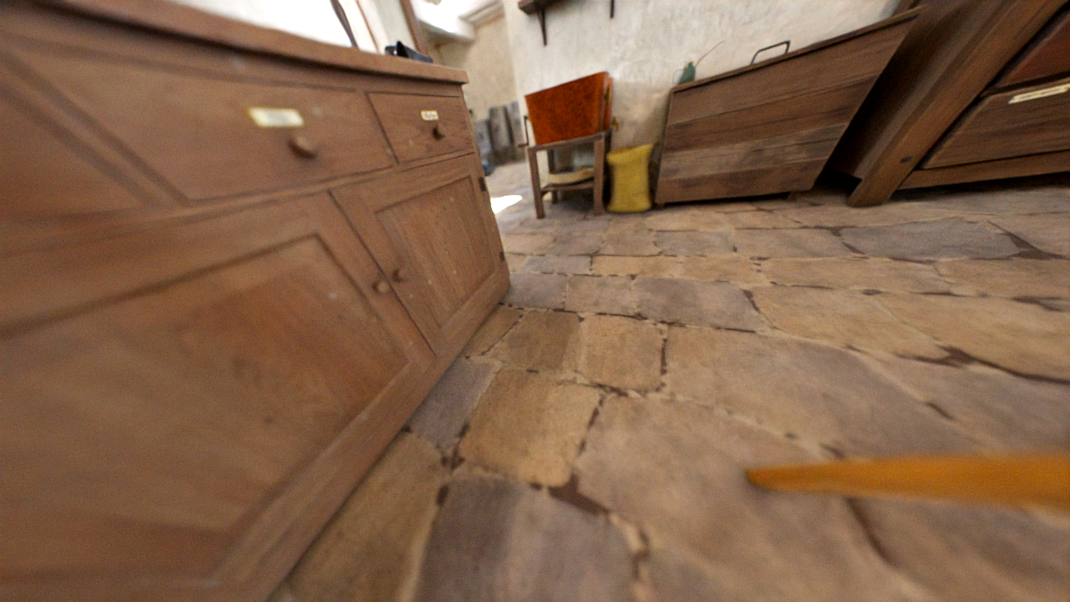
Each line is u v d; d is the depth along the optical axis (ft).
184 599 1.310
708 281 3.329
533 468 1.872
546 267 4.492
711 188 5.170
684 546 1.452
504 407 2.324
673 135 4.887
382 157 1.864
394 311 2.079
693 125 4.703
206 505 1.305
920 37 3.994
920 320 2.395
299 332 1.516
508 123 20.633
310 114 1.474
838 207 4.355
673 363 2.400
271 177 1.347
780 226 4.194
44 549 1.037
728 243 4.052
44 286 0.945
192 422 1.222
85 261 0.988
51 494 1.013
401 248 2.102
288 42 1.341
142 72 1.055
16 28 0.914
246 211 1.283
